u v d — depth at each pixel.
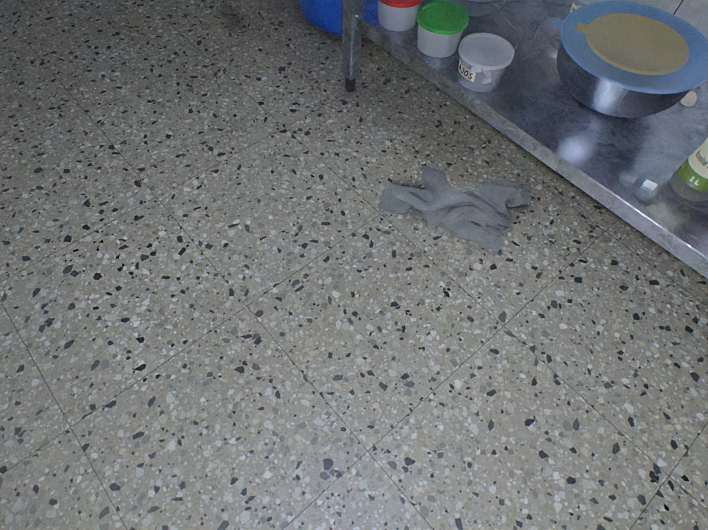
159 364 0.986
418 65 1.164
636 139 1.028
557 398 0.976
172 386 0.963
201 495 0.861
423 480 0.886
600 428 0.947
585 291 1.112
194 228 1.169
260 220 1.188
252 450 0.904
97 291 1.070
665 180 0.968
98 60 1.493
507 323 1.062
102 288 1.074
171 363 0.988
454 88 1.115
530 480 0.892
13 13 1.604
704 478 0.906
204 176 1.257
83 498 0.852
